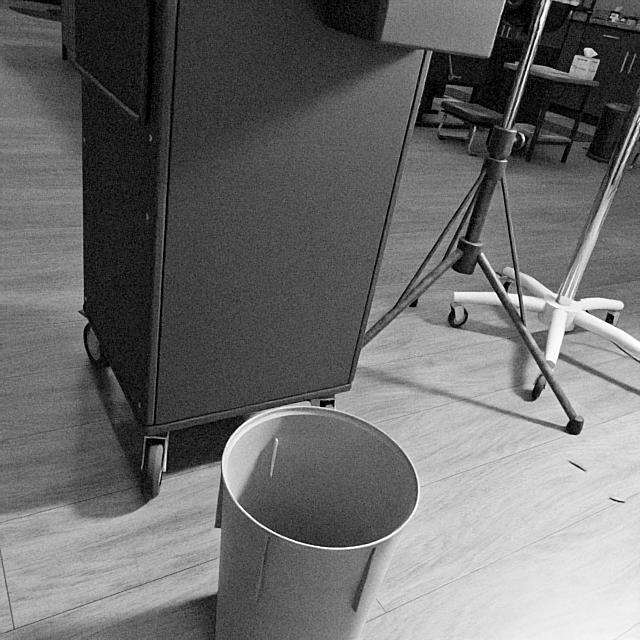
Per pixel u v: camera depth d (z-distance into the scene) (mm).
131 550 895
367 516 793
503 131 1194
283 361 994
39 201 1958
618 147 1441
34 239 1717
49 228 1796
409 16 674
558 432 1346
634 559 1055
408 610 889
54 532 898
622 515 1148
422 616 884
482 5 717
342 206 902
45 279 1534
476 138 4287
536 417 1382
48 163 2285
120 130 837
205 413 961
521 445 1282
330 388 1090
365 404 1311
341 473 805
